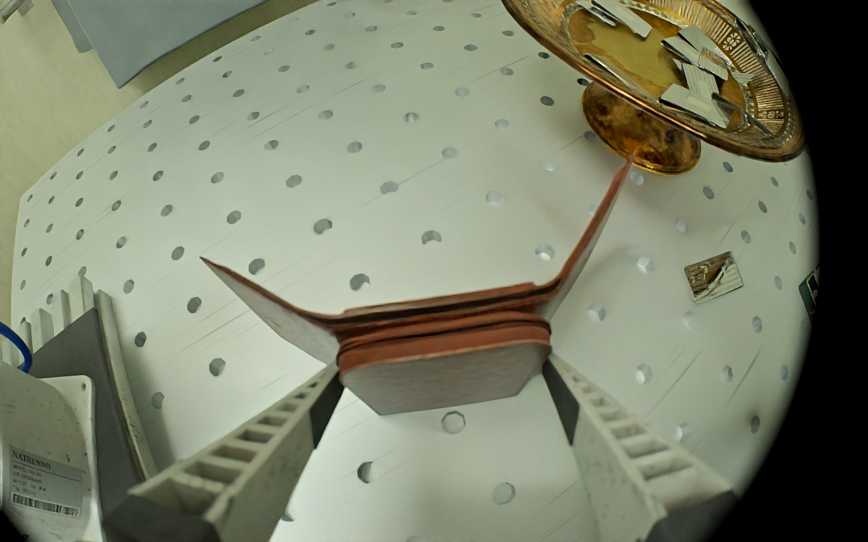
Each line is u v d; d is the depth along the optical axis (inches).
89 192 14.39
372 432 8.20
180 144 14.38
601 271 9.00
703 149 10.12
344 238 10.82
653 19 10.06
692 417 6.56
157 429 8.89
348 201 11.41
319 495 7.62
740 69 7.82
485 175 11.05
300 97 14.28
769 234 8.03
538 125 11.68
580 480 6.70
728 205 8.94
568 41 9.25
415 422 8.16
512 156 11.23
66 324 9.26
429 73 13.75
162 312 10.68
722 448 5.81
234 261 11.09
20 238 14.32
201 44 35.55
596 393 4.13
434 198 10.96
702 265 8.18
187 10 27.27
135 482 6.47
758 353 6.59
